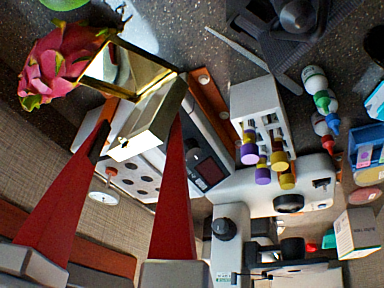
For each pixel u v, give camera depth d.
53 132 0.360
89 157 0.120
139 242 0.522
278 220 0.712
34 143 0.342
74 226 0.101
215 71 0.294
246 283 0.401
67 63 0.217
